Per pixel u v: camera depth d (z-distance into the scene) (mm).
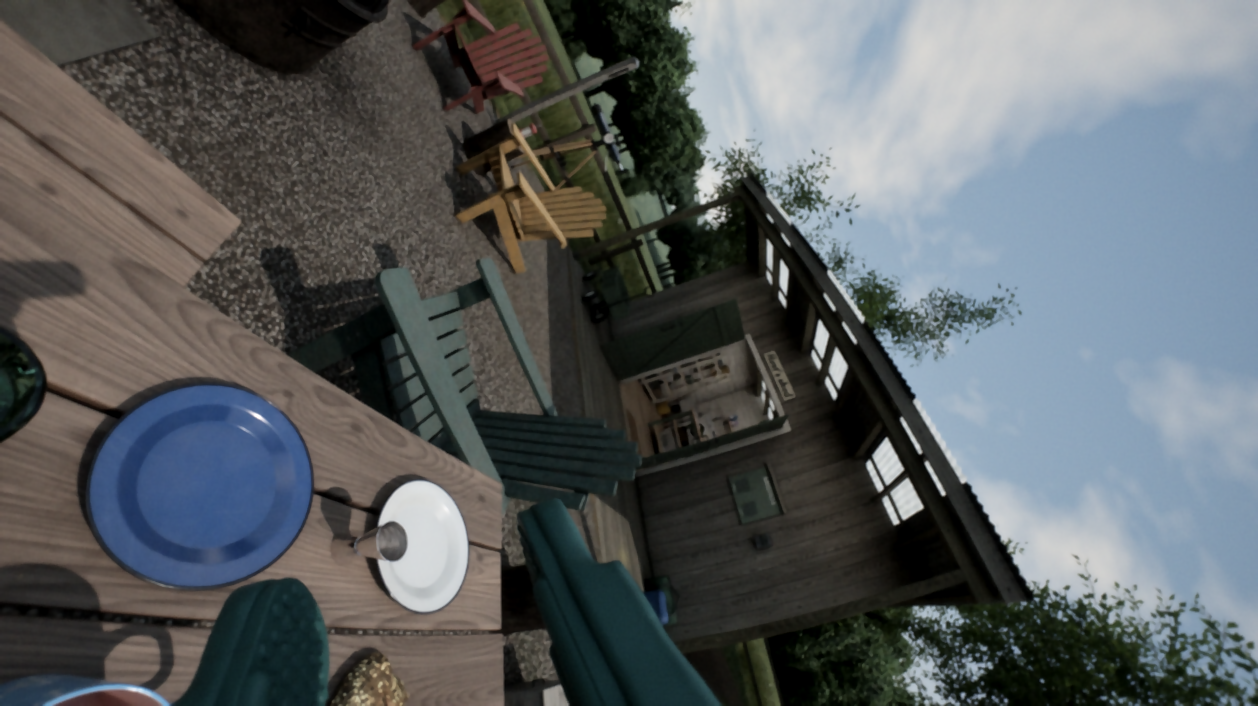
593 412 4246
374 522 476
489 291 1506
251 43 1130
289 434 388
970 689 5869
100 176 449
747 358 8557
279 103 1297
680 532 4423
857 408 4040
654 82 33852
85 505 207
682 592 4017
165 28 899
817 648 28714
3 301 198
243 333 380
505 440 1431
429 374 977
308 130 1425
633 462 1330
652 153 36427
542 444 1421
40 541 187
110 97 742
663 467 4961
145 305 290
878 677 28662
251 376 377
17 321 204
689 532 4384
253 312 1032
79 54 681
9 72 357
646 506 4763
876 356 3210
